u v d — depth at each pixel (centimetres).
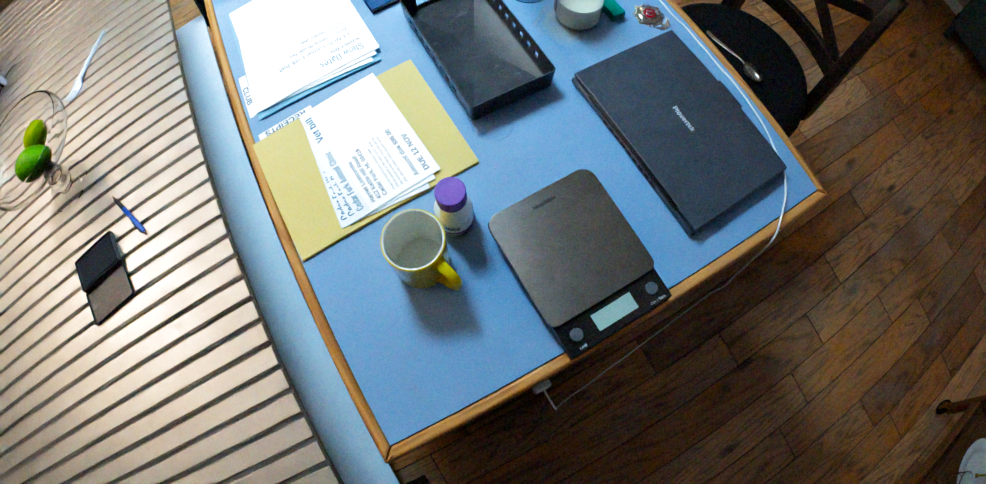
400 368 73.4
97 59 100.3
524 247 76.1
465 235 79.8
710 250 79.5
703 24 127.0
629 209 81.5
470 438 156.9
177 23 210.4
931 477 124.1
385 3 93.0
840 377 162.5
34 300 80.3
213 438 74.5
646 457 155.3
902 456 151.9
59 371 77.2
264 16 92.8
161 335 79.6
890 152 192.7
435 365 73.7
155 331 80.9
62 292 81.2
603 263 75.5
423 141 84.2
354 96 86.3
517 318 76.0
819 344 166.5
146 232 84.9
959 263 176.7
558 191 78.9
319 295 76.5
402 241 76.9
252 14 93.1
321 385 138.8
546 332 75.4
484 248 79.2
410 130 84.2
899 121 198.4
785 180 83.0
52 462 69.9
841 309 170.5
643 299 74.5
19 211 86.7
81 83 97.0
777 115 118.8
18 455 69.2
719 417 159.1
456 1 94.0
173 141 91.7
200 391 76.9
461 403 72.0
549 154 84.2
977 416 129.7
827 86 116.4
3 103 97.3
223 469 72.9
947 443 125.8
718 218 81.2
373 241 79.3
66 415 73.4
